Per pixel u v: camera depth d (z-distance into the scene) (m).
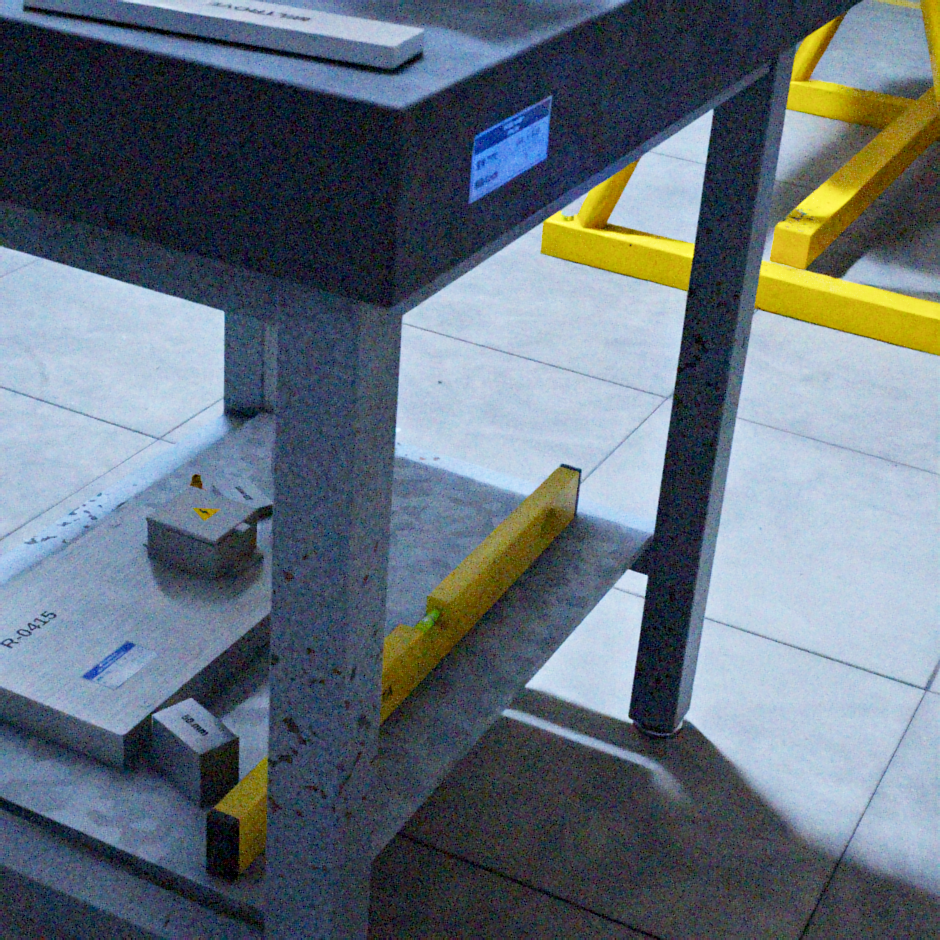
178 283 0.947
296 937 1.111
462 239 0.886
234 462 1.738
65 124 0.880
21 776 1.296
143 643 1.399
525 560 1.594
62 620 1.419
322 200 0.828
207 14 0.854
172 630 1.418
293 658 1.014
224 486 1.674
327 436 0.936
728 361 1.570
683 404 1.608
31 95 0.882
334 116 0.806
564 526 1.671
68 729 1.320
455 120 0.841
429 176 0.833
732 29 1.181
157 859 1.230
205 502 1.521
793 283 2.733
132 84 0.851
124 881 1.225
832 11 1.395
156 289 0.956
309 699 1.021
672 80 1.102
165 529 1.489
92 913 1.206
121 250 0.956
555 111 0.948
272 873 1.097
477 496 1.715
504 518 1.682
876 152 3.148
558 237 2.887
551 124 0.948
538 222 1.089
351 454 0.935
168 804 1.281
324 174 0.822
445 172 0.847
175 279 0.947
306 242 0.842
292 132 0.820
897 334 2.689
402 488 1.718
